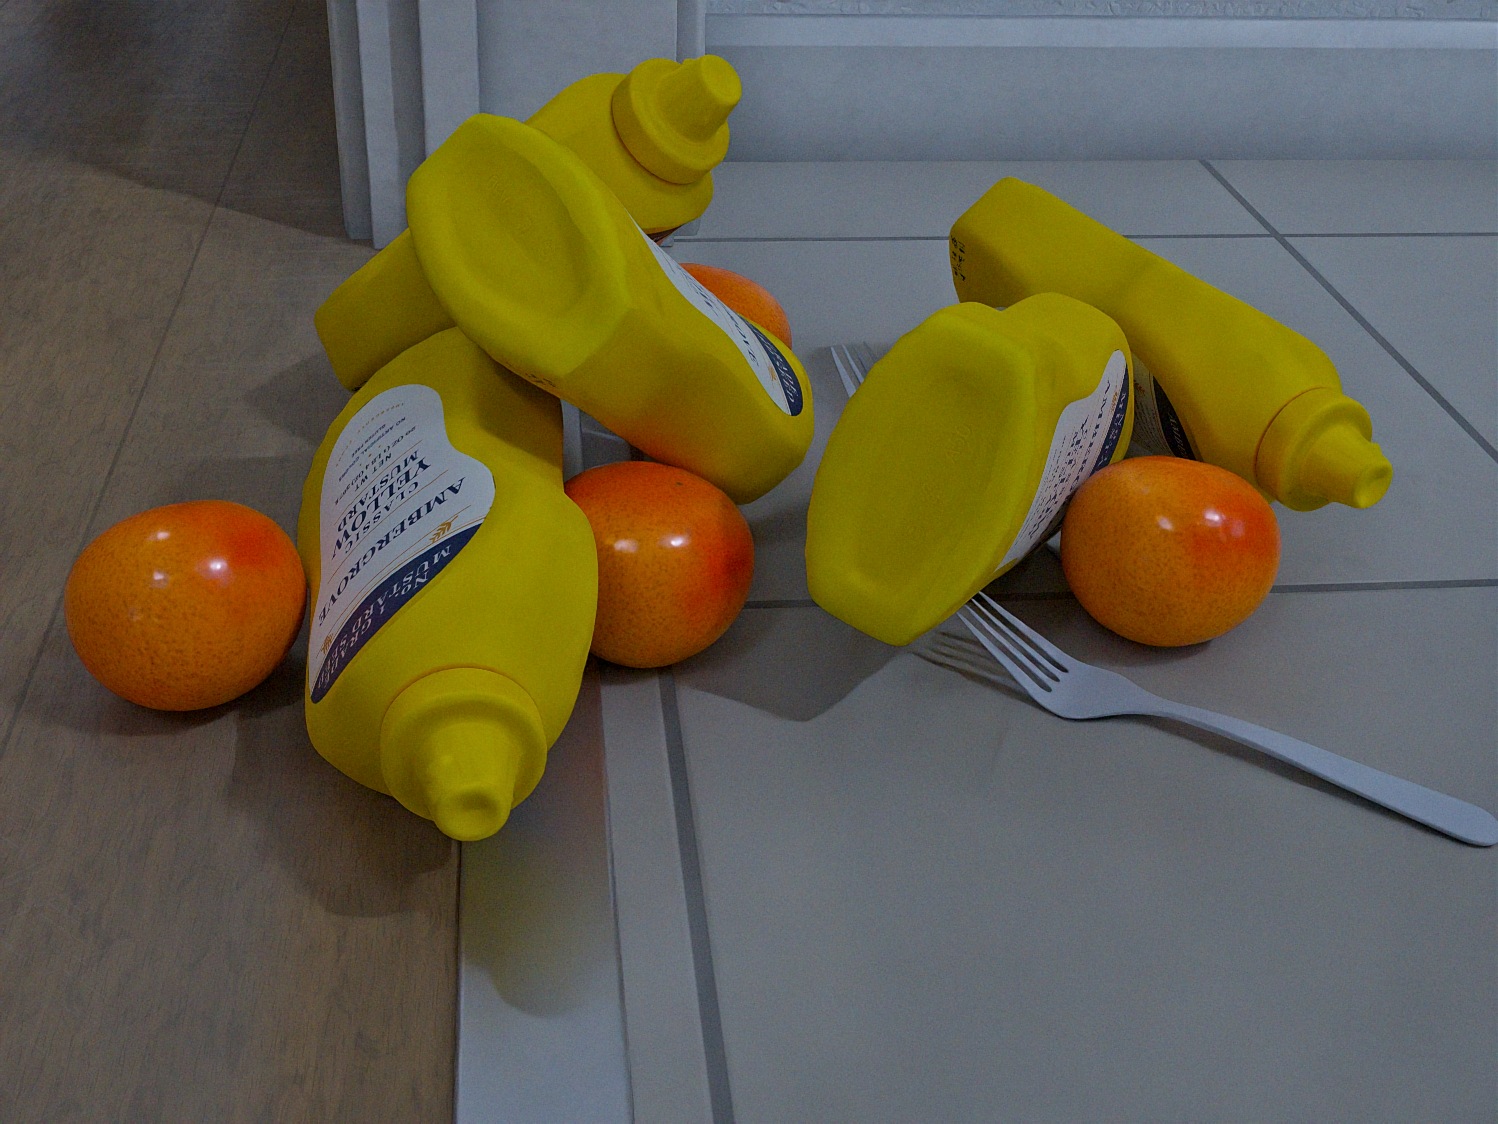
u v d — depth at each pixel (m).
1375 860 0.499
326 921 0.466
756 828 0.503
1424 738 0.549
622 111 0.593
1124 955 0.464
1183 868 0.494
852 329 0.799
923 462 0.505
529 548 0.470
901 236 0.899
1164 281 0.623
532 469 0.518
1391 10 0.998
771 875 0.486
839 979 0.453
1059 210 0.674
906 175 0.978
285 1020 0.436
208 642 0.507
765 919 0.471
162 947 0.456
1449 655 0.589
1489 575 0.633
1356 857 0.500
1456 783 0.530
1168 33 0.981
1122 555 0.557
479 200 0.529
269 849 0.489
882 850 0.497
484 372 0.543
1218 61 0.988
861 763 0.530
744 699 0.556
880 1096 0.421
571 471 0.672
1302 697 0.566
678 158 0.593
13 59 1.115
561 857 0.485
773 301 0.692
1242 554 0.554
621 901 0.476
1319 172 1.004
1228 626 0.567
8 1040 0.427
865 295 0.832
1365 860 0.499
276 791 0.510
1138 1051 0.436
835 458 0.512
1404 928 0.476
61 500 0.648
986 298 0.696
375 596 0.484
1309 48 0.990
